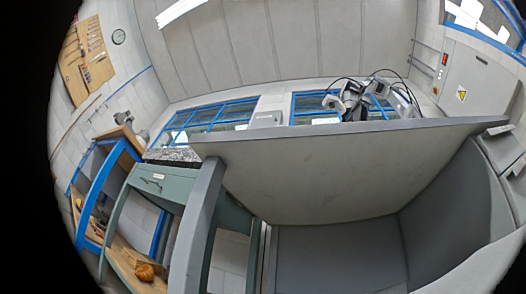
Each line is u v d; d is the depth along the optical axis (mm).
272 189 379
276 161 290
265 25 1566
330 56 1849
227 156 286
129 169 826
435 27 1007
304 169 308
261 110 1607
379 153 272
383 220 622
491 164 149
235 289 448
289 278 475
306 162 290
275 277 475
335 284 429
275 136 247
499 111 388
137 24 1080
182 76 1965
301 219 595
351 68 1947
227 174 338
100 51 537
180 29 1422
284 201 438
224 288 443
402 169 319
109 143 481
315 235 632
